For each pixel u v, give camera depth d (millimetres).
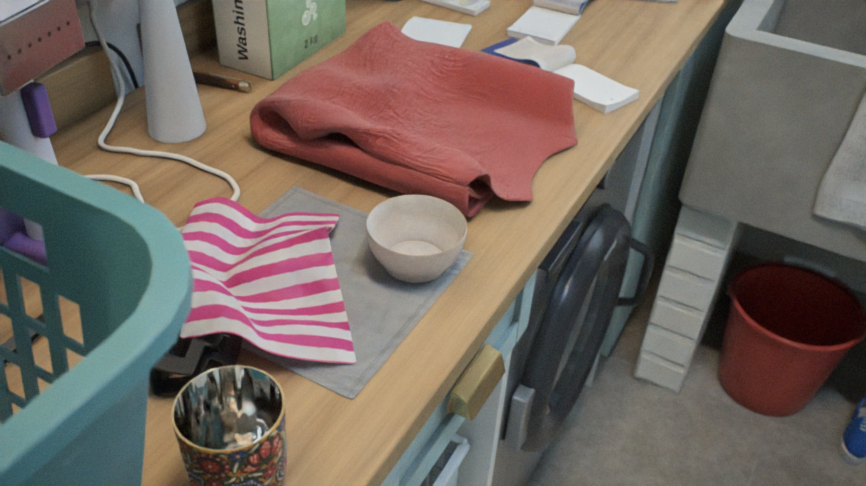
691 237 1669
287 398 697
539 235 889
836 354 1720
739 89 1418
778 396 1819
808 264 1890
